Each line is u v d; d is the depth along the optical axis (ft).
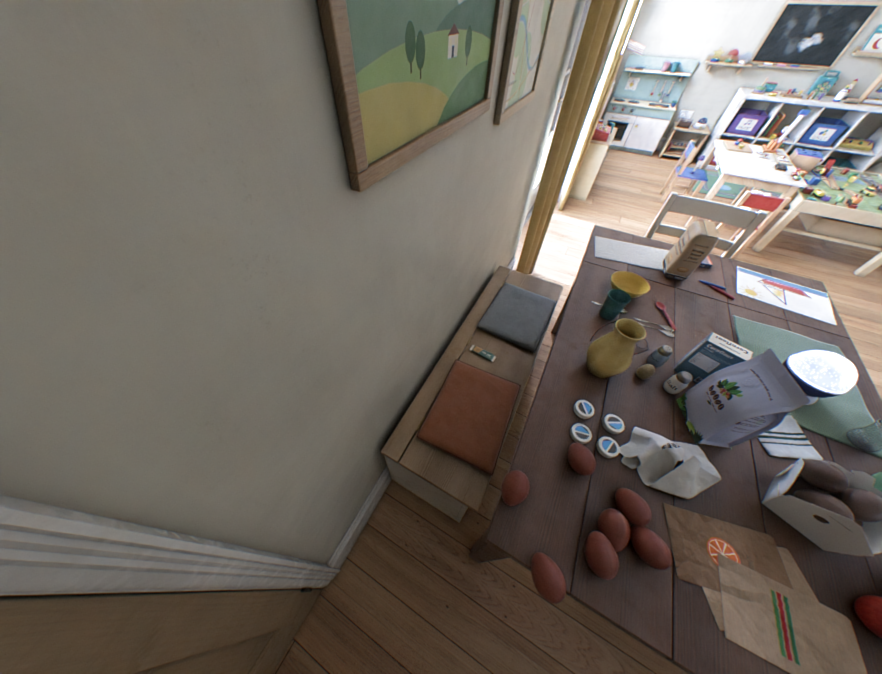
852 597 1.917
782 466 2.443
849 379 2.516
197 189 0.950
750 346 3.247
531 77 3.358
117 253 0.838
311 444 2.175
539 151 5.488
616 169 12.608
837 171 8.928
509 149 3.779
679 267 3.844
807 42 10.361
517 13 2.367
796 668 1.710
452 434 3.485
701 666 1.717
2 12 0.564
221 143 0.961
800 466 2.088
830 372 2.552
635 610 1.870
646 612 1.864
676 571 1.996
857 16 9.626
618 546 1.979
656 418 2.708
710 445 2.550
